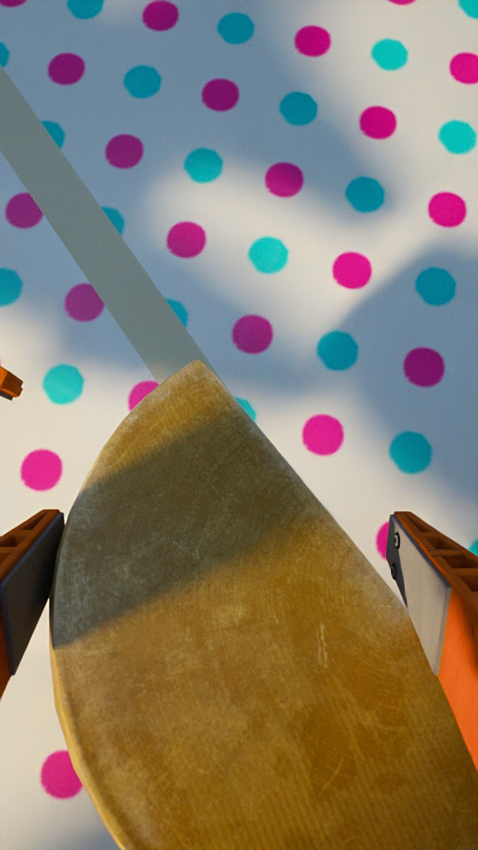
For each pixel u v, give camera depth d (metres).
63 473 0.197
